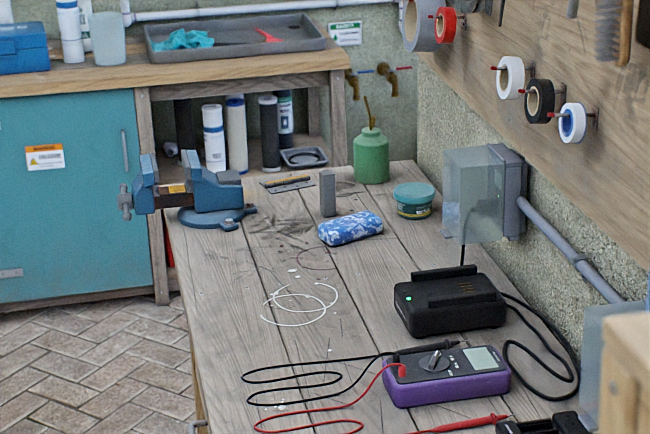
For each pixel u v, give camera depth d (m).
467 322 1.836
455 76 2.100
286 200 2.369
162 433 3.210
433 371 1.670
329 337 1.849
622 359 0.640
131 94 3.589
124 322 3.793
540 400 1.672
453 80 2.114
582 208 1.602
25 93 3.499
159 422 3.259
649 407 0.624
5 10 3.683
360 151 2.413
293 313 1.928
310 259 2.114
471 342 1.826
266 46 3.702
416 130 4.368
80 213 3.704
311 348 1.822
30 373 3.524
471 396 1.674
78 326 3.779
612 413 0.662
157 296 3.871
